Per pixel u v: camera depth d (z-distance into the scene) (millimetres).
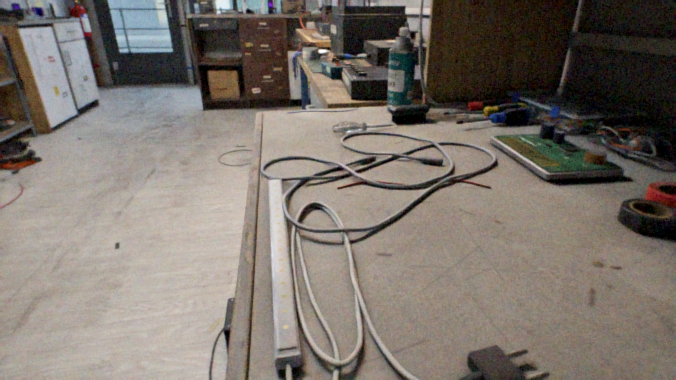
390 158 617
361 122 823
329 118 853
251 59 4056
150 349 1282
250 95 4198
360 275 354
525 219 447
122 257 1749
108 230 1960
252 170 583
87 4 5138
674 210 428
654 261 375
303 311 313
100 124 3712
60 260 1732
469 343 283
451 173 570
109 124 3712
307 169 586
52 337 1333
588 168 545
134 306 1464
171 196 2307
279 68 4140
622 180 546
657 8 750
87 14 5117
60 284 1584
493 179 550
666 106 745
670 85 735
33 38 3304
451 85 946
